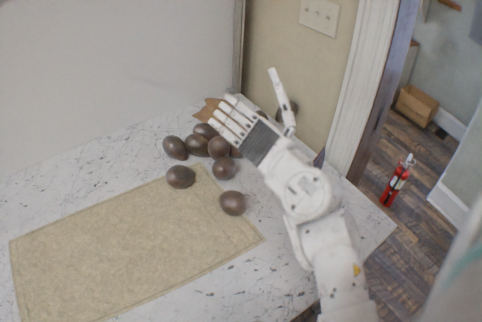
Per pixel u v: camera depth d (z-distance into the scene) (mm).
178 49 949
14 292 490
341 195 462
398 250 1503
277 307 557
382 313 1205
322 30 793
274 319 535
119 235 672
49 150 858
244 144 532
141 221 711
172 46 928
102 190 782
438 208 1724
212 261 639
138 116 1019
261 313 546
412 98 2517
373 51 658
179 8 849
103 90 871
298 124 1080
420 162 2128
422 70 2589
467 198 1485
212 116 1067
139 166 864
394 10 549
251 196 795
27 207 702
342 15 709
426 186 1914
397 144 2298
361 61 706
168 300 558
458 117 2364
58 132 846
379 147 2251
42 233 642
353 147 860
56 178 803
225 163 787
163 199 771
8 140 726
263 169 508
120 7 732
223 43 1040
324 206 394
